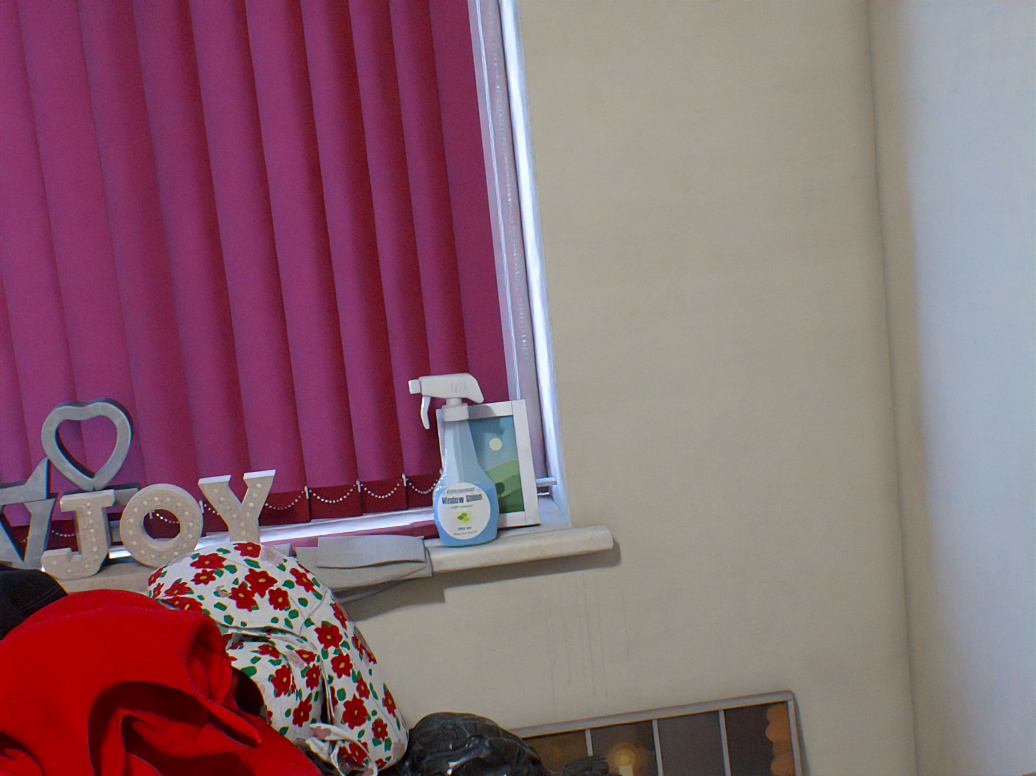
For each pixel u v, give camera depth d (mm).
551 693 2431
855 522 2442
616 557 2409
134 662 1771
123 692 1778
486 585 2394
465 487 2329
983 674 2183
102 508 2290
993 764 2187
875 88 2325
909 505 2396
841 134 2347
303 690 2032
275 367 2413
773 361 2389
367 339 2423
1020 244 1898
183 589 2062
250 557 2126
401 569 2309
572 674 2430
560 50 2284
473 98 2382
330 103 2366
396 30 2362
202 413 2422
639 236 2338
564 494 2405
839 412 2412
